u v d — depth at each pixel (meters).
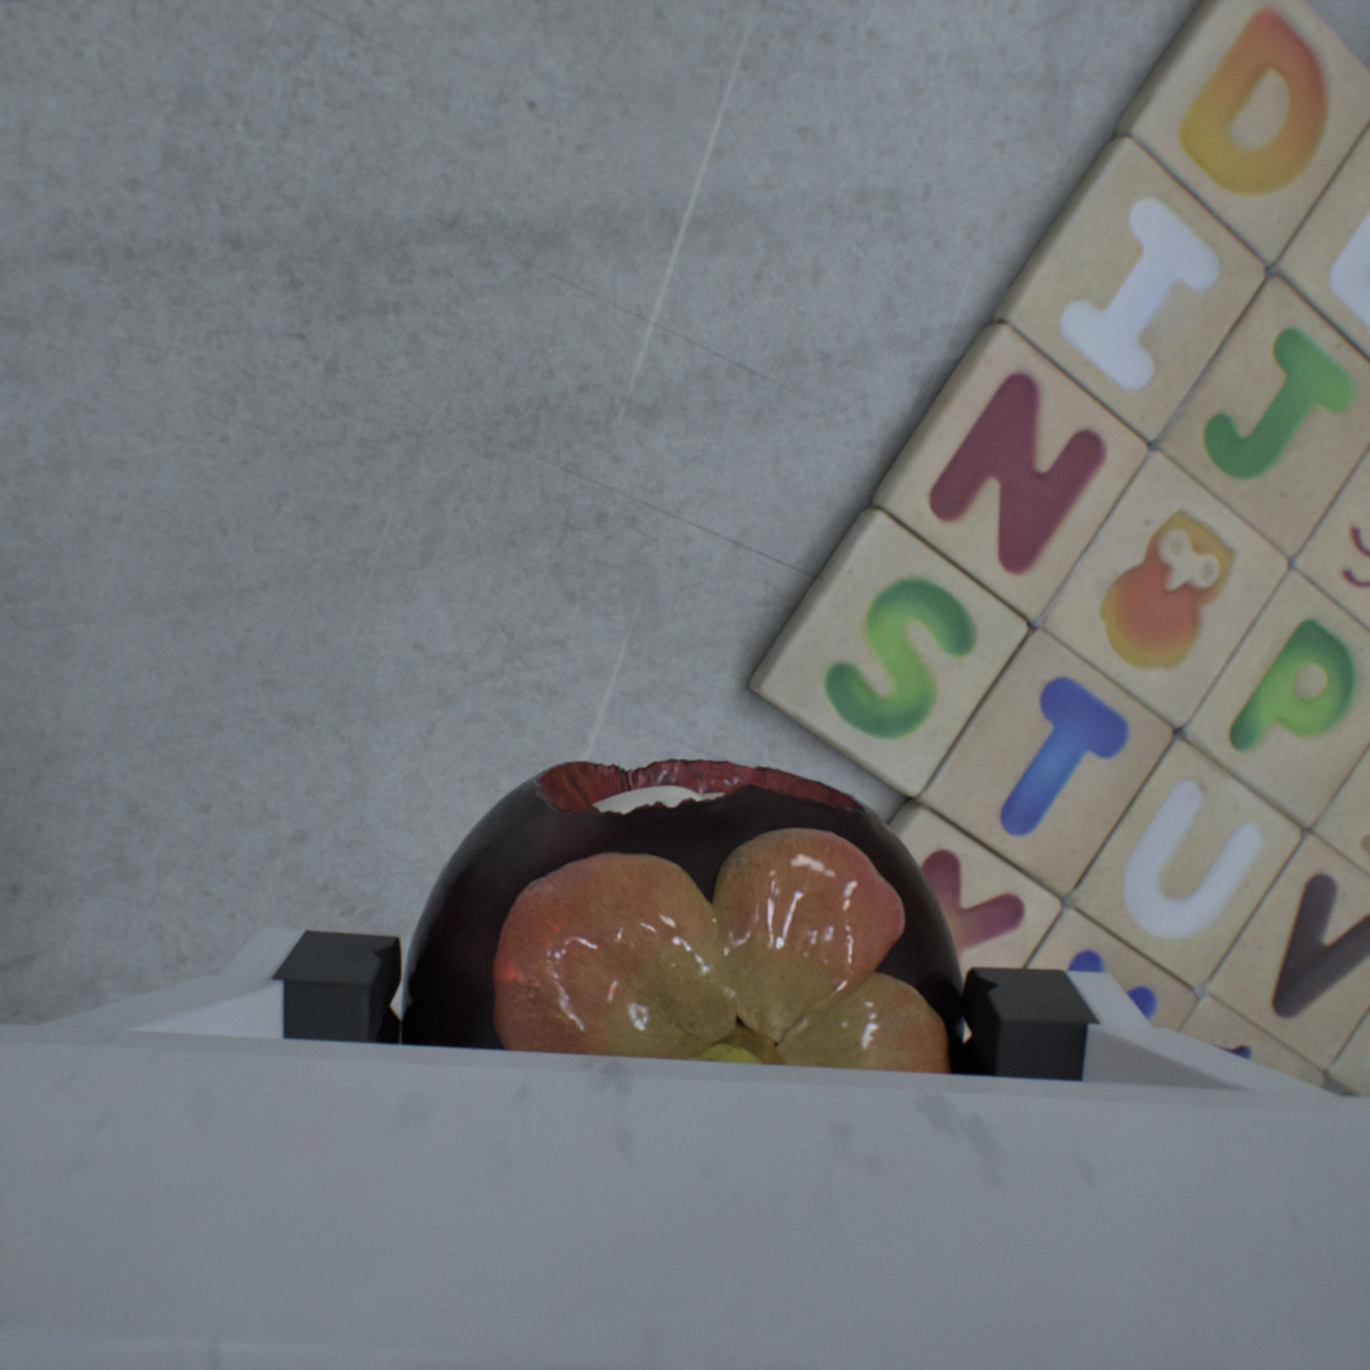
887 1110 0.101
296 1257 0.081
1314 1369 0.076
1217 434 0.393
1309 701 0.417
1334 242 0.390
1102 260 0.372
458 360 0.342
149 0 0.311
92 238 0.316
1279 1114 0.104
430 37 0.327
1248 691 0.408
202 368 0.327
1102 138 0.376
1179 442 0.388
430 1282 0.080
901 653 0.380
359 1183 0.089
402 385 0.340
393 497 0.344
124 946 0.346
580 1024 0.137
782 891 0.142
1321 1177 0.096
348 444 0.339
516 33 0.332
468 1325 0.076
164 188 0.318
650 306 0.352
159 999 0.134
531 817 0.155
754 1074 0.107
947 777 0.388
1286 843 0.423
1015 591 0.383
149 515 0.330
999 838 0.396
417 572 0.349
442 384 0.342
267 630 0.342
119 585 0.331
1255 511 0.399
